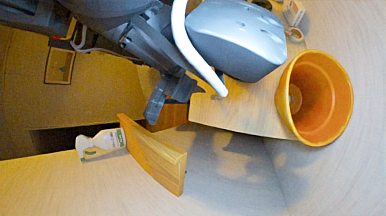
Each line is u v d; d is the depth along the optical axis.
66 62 0.338
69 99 0.456
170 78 0.103
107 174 0.138
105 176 0.128
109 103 1.011
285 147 0.199
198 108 0.286
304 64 0.070
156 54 0.066
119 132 0.266
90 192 0.062
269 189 0.134
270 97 0.178
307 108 0.099
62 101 0.370
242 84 0.218
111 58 0.903
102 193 0.079
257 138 0.552
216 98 0.212
